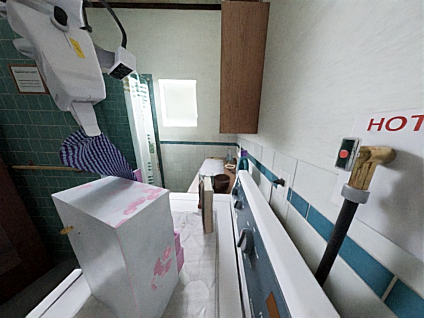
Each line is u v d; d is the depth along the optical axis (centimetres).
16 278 88.5
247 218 36.5
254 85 67.4
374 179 16.7
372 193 16.9
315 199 27.8
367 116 17.6
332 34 24.7
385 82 16.5
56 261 112.0
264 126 62.8
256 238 28.3
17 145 85.9
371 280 17.3
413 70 14.1
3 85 75.5
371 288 17.3
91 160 20.5
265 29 60.6
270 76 56.2
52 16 10.3
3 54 71.1
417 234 13.0
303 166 32.0
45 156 87.8
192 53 148.5
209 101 162.9
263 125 64.3
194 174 191.5
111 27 142.6
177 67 152.7
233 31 61.0
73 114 18.2
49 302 25.0
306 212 30.6
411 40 14.3
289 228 37.9
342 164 16.1
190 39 144.7
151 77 155.4
